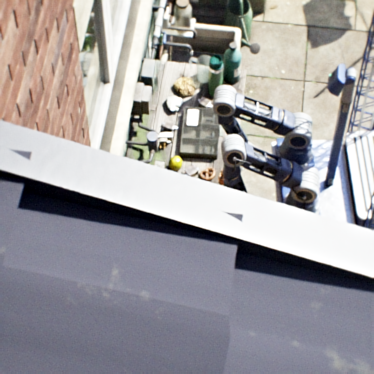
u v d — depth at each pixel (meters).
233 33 5.747
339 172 4.380
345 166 4.399
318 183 4.090
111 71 4.496
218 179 4.612
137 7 4.905
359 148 4.379
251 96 6.085
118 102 4.572
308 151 4.294
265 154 4.025
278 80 6.157
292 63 6.235
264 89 6.116
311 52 6.286
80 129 3.625
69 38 3.276
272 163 3.991
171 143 4.819
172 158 4.684
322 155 4.430
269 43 6.326
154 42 5.038
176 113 4.923
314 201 4.130
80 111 3.597
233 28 5.743
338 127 4.009
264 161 3.976
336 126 4.026
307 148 4.285
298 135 4.201
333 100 6.070
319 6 6.505
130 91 4.609
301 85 6.135
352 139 4.407
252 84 6.138
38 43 2.845
